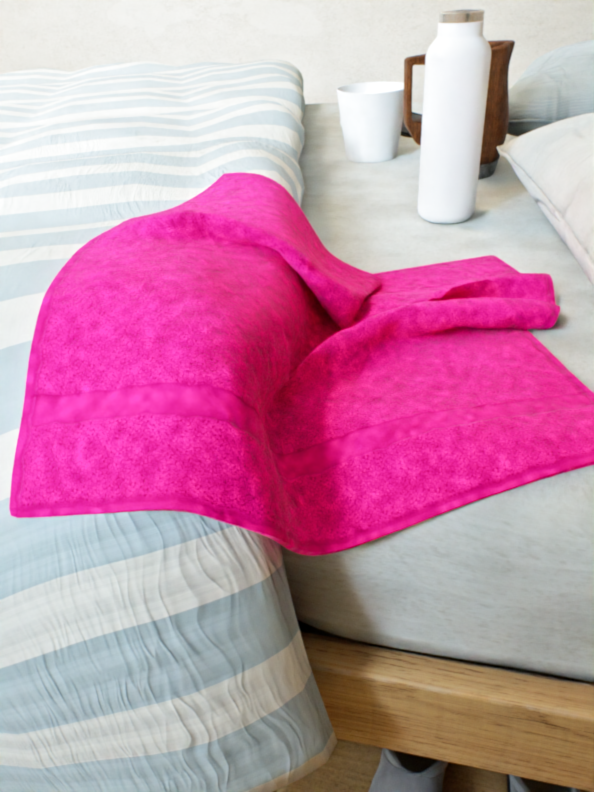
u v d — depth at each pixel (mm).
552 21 2204
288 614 397
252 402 382
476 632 450
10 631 377
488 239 746
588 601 409
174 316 393
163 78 1411
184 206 605
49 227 581
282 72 1384
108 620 362
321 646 482
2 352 402
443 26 688
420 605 449
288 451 434
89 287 417
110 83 1349
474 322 535
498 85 881
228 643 372
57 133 909
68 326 399
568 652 443
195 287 422
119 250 469
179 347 376
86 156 834
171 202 632
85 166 721
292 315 488
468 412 445
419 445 422
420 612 453
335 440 434
